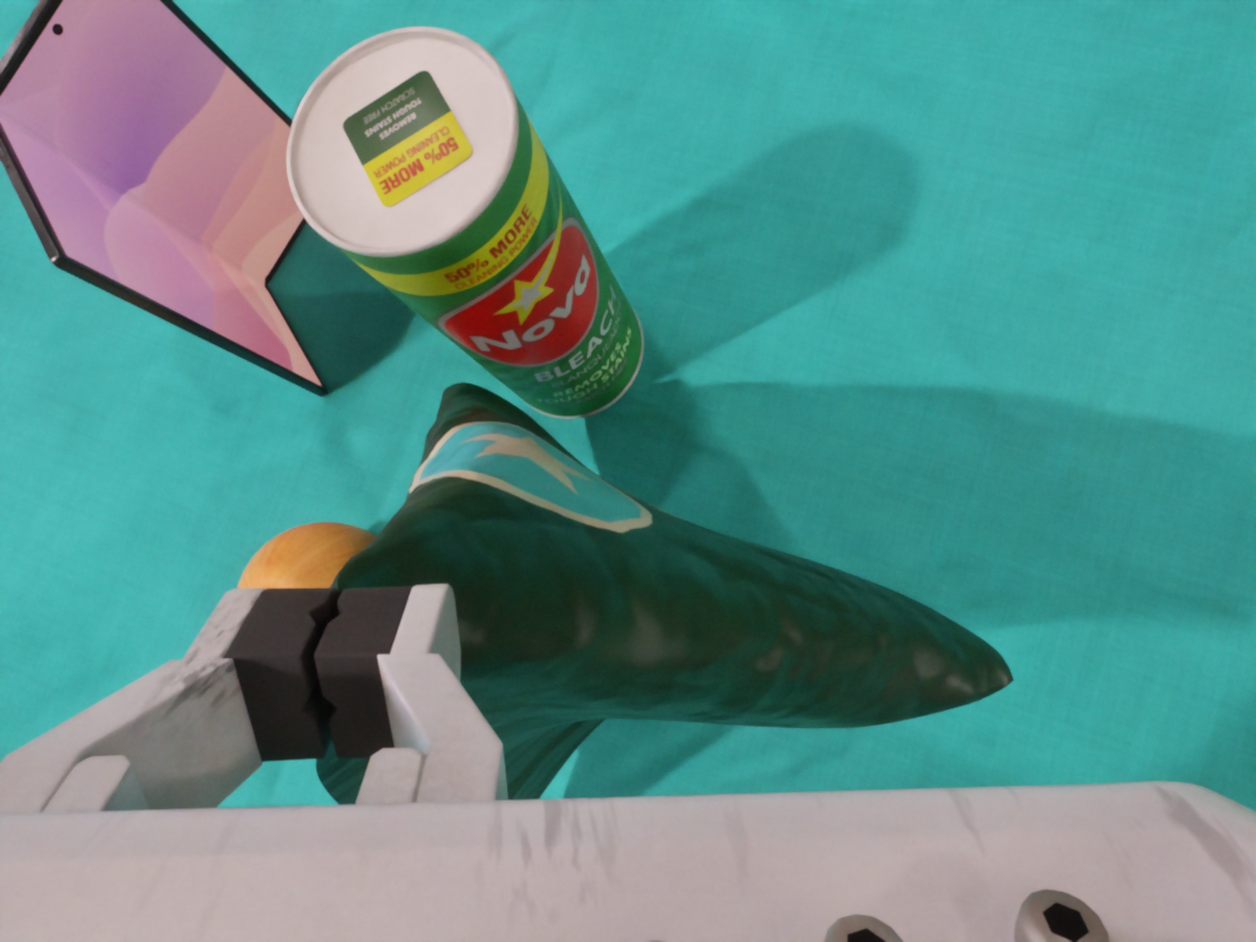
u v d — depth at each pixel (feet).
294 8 1.555
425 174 0.762
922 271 1.248
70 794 0.288
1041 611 1.137
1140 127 1.224
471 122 0.764
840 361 1.248
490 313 0.898
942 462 1.195
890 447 1.213
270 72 1.539
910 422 1.213
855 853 0.237
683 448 1.270
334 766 0.466
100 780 0.293
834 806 0.253
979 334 1.216
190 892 0.227
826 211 1.292
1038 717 1.115
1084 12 1.270
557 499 0.594
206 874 0.232
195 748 0.348
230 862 0.235
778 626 0.642
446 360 1.371
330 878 0.231
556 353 1.052
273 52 1.546
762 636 0.626
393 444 1.362
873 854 0.236
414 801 0.285
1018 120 1.260
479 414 0.833
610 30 1.420
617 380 1.246
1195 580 1.108
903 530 1.189
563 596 0.521
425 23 1.494
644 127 1.376
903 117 1.295
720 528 1.239
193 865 0.234
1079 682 1.113
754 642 0.618
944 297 1.235
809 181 1.306
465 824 0.248
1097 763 1.093
